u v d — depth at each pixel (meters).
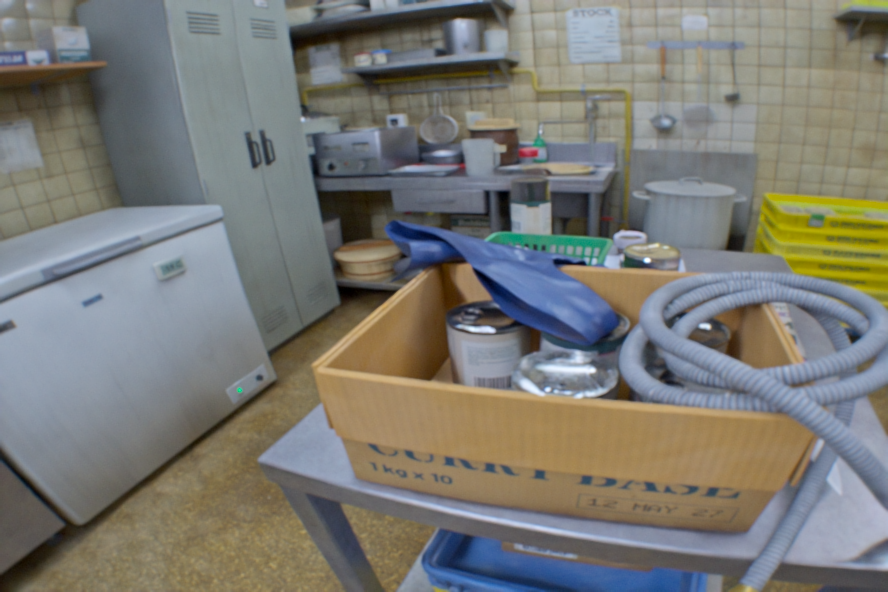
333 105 2.422
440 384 0.302
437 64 1.974
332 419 0.343
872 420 0.388
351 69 2.041
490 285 0.472
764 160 1.849
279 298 1.943
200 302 1.385
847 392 0.230
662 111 1.878
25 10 1.175
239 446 1.421
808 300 0.346
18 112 1.277
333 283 2.275
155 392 1.255
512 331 0.435
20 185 1.347
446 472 0.348
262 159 1.736
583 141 2.099
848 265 1.534
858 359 0.251
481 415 0.296
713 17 1.614
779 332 0.328
